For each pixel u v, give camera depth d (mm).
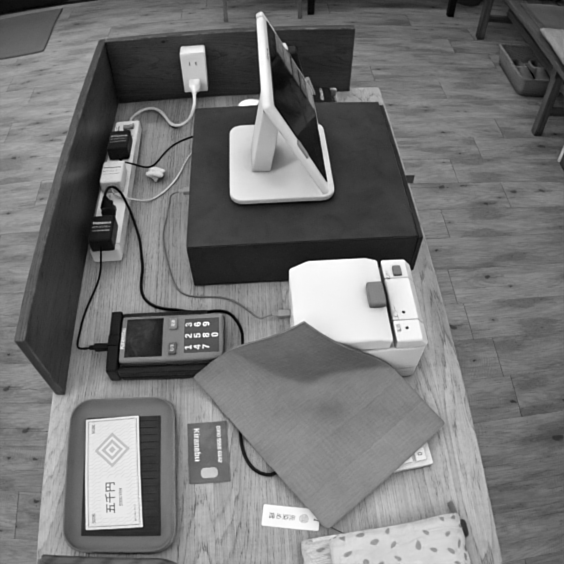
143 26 3085
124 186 961
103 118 1038
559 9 2485
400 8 3239
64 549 632
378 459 698
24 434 1626
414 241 825
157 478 692
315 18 3126
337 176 886
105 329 830
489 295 1962
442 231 2140
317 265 755
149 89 1142
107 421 736
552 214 2208
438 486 692
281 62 784
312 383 757
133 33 3037
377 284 725
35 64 2875
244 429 732
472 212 2203
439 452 720
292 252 825
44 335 701
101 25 3115
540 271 2029
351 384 750
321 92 1079
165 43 1055
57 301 760
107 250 877
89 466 696
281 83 738
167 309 848
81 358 799
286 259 838
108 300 861
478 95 2693
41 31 3099
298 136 721
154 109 1139
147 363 764
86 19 3174
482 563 628
